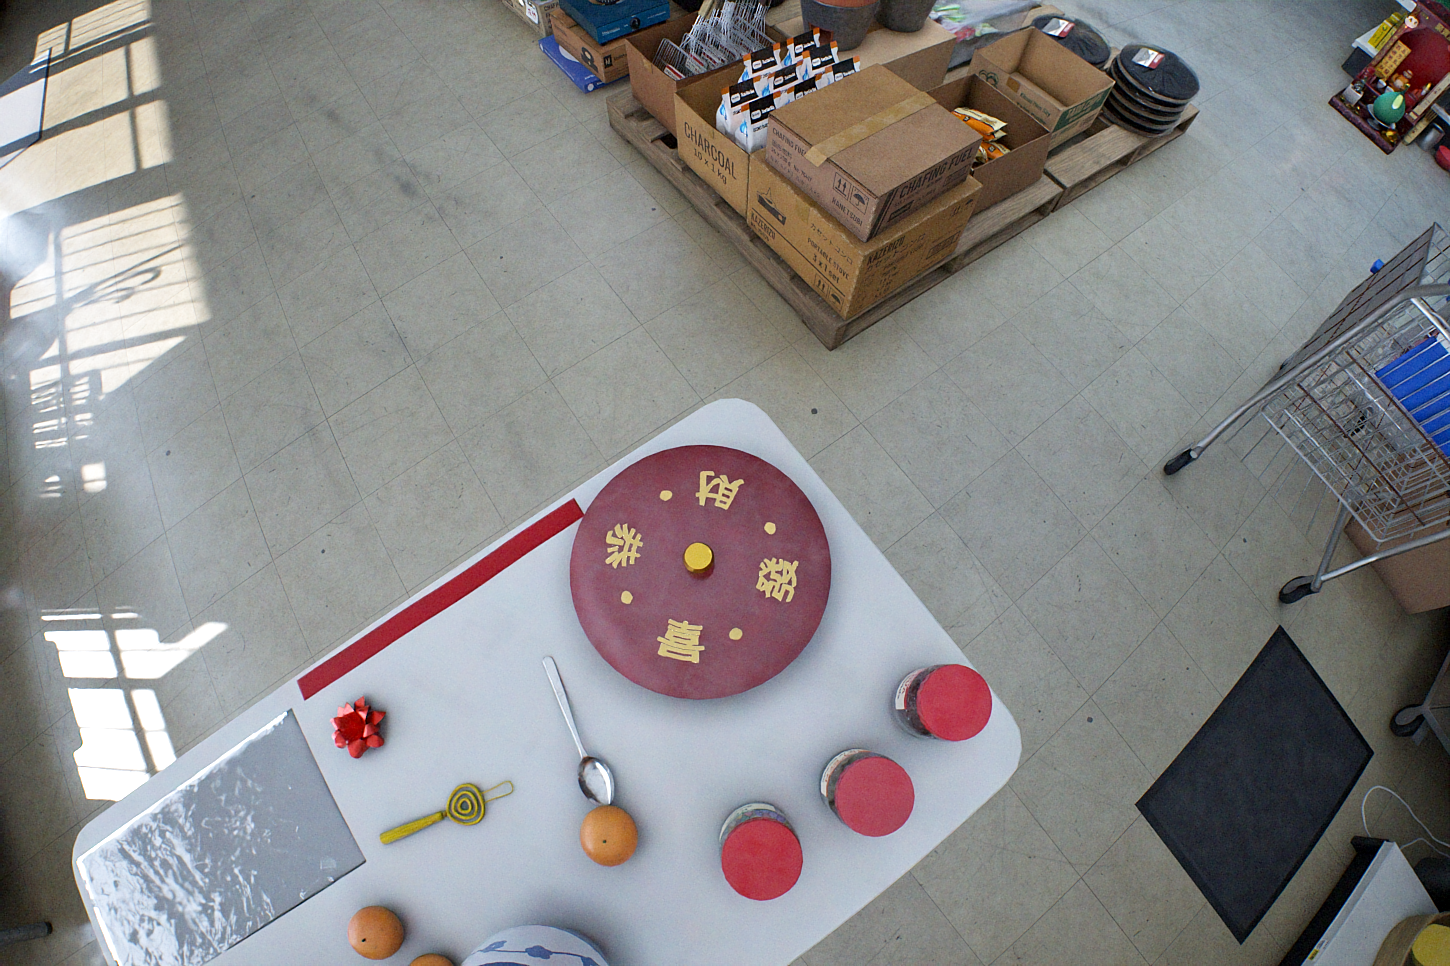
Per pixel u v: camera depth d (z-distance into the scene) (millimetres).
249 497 1538
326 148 2060
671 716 698
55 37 2694
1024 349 1738
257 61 2332
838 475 1584
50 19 2825
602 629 680
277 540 1495
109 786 1229
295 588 1449
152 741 1283
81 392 1665
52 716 1281
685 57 1881
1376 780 1266
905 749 686
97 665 1344
